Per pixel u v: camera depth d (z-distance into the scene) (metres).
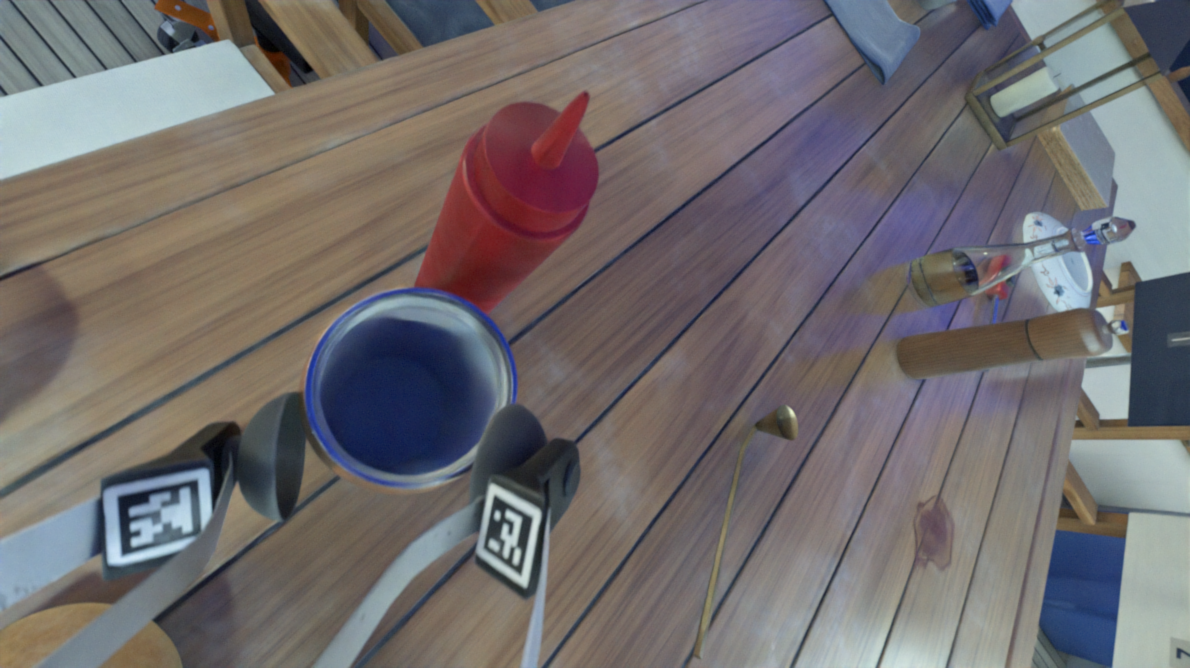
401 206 0.313
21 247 0.222
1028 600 0.543
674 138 0.455
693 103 0.481
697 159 0.463
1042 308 0.770
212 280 0.255
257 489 0.123
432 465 0.201
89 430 0.219
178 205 0.257
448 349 0.224
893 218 0.614
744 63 0.544
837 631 0.400
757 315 0.449
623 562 0.327
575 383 0.341
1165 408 0.911
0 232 0.220
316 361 0.133
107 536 0.097
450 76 0.354
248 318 0.258
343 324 0.141
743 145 0.503
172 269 0.248
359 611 0.074
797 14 0.627
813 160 0.559
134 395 0.229
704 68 0.504
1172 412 0.897
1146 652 0.672
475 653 0.270
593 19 0.441
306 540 0.246
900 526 0.471
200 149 0.266
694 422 0.383
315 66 0.400
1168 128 1.690
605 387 0.352
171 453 0.111
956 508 0.523
